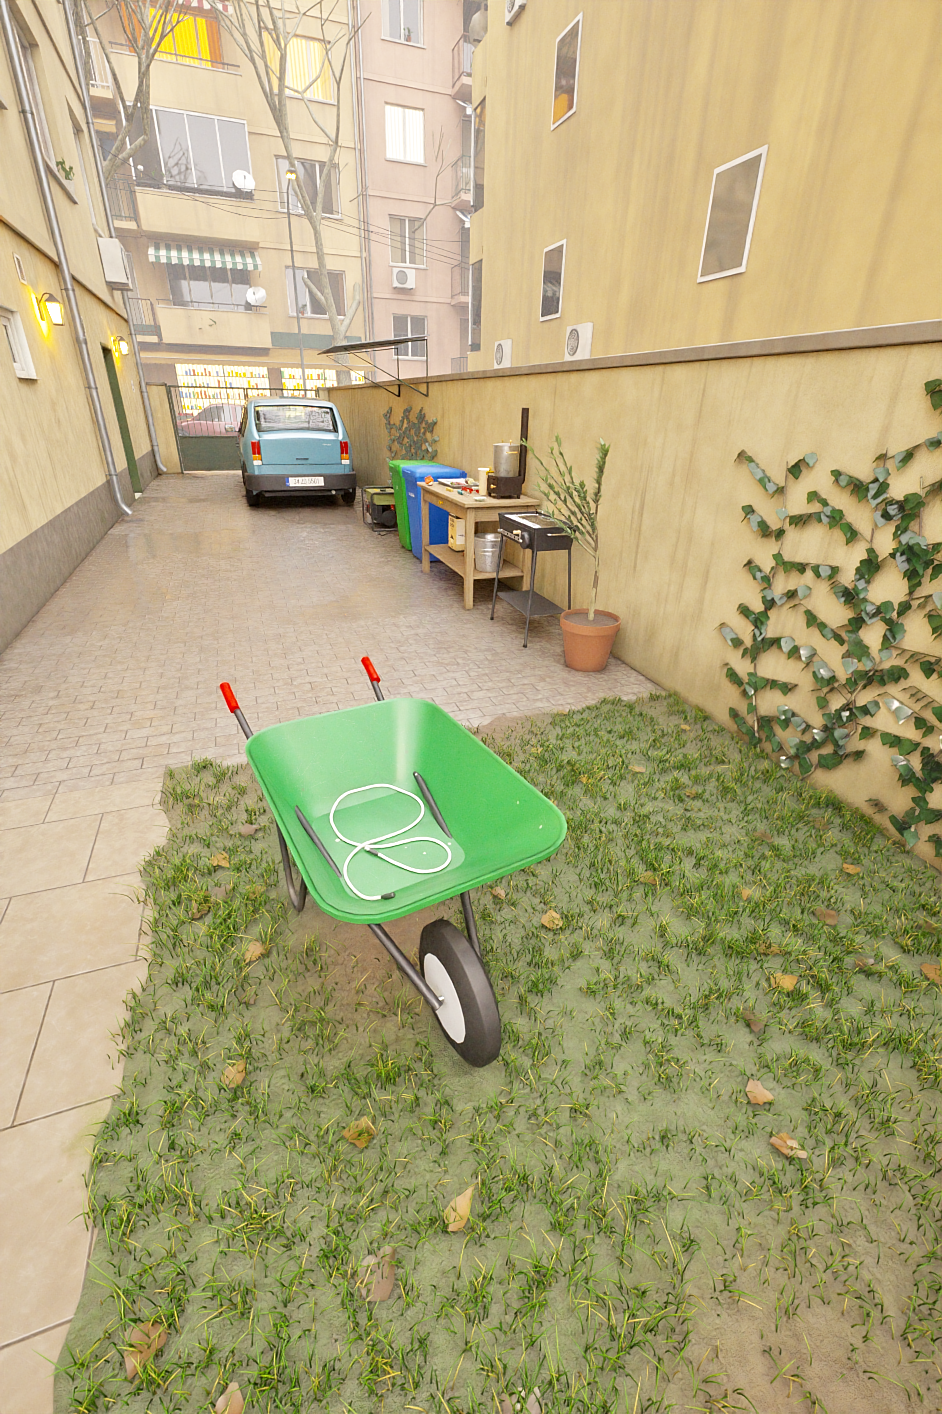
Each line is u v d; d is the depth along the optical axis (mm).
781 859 2156
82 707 3103
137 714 3047
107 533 7040
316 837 1664
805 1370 1008
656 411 3179
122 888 1968
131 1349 994
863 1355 1025
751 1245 1157
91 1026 1535
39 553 4664
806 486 2404
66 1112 1350
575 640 3555
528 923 1867
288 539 6942
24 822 2261
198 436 12511
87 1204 1197
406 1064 1435
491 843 1596
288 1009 1585
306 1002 1593
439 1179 1232
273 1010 1582
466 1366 1005
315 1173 1251
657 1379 967
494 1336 1038
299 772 1799
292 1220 1179
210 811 2338
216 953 1736
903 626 2118
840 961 1757
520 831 1514
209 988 1637
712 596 2982
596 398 3674
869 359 2101
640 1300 1083
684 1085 1429
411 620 4448
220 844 2166
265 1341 1027
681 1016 1588
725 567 2874
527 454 4638
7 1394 968
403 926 1845
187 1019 1547
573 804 2360
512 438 4845
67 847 2141
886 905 1966
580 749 2776
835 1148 1299
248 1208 1194
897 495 2077
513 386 4699
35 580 4490
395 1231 1166
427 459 6988
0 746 2744
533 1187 1209
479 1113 1353
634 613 3617
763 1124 1355
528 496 4722
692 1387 989
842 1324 1059
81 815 2305
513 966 1721
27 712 3042
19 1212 1183
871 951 1794
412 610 4663
